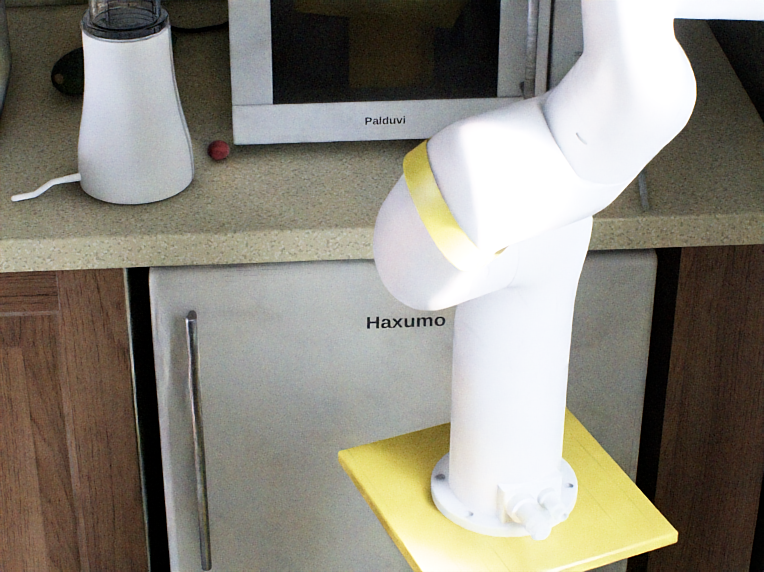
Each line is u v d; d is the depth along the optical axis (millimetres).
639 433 2085
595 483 1573
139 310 2162
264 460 2059
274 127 1994
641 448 2213
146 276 2332
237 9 1918
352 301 1957
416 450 1612
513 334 1427
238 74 1957
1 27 2101
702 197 1936
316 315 1963
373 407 2032
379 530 2125
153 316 1953
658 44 1155
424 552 1495
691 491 2149
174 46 2257
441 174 1275
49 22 2320
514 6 1941
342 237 1883
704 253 1977
